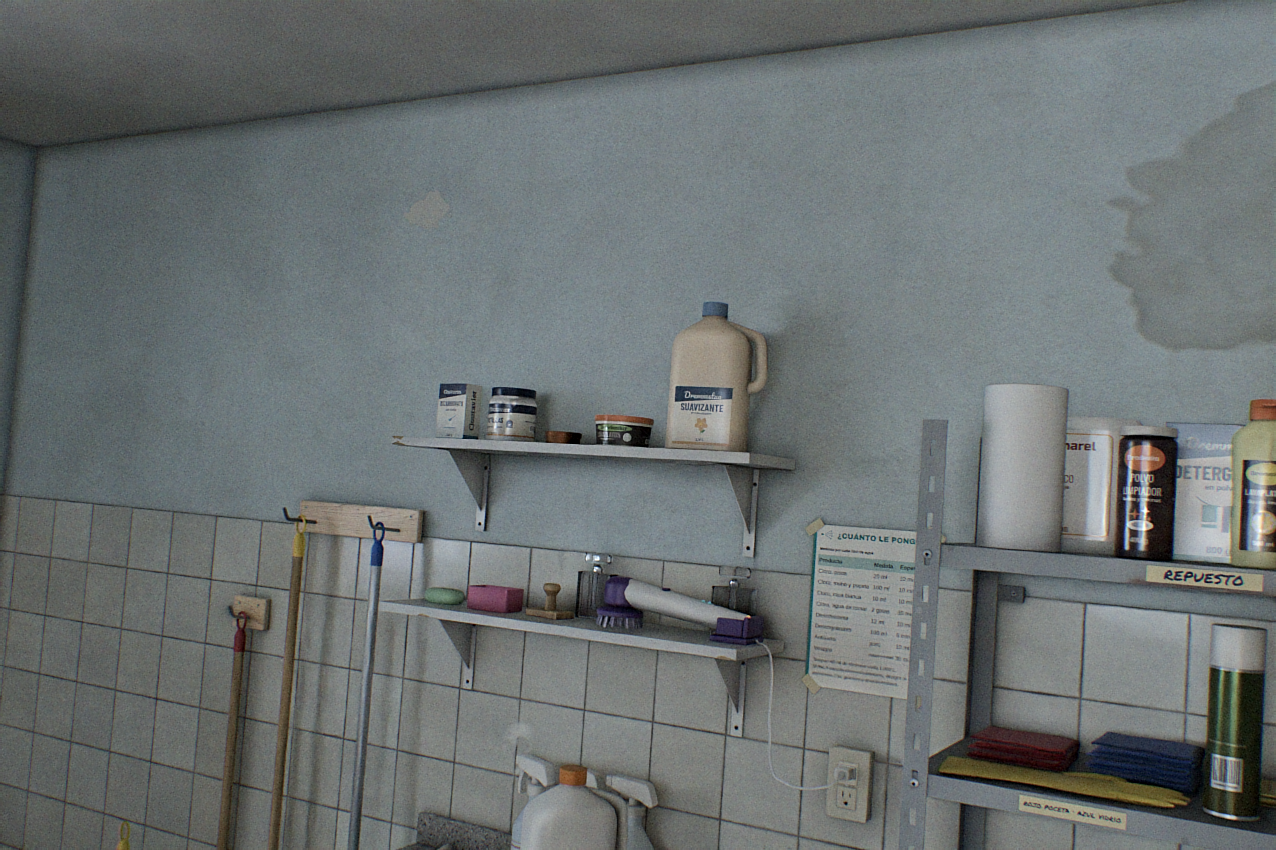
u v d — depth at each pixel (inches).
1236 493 60.58
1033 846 74.60
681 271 90.23
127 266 121.37
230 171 115.13
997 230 78.95
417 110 104.26
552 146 96.95
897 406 81.27
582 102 95.88
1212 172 72.90
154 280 119.19
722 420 81.41
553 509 94.07
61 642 121.36
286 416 108.90
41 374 126.72
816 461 83.77
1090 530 67.86
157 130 119.77
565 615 87.48
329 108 108.59
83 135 123.58
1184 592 71.76
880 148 83.36
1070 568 61.42
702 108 90.50
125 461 119.10
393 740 99.71
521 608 90.50
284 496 108.21
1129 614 73.00
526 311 96.88
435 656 98.31
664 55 89.77
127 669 116.25
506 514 96.21
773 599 84.33
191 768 110.92
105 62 100.30
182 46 95.14
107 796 116.16
